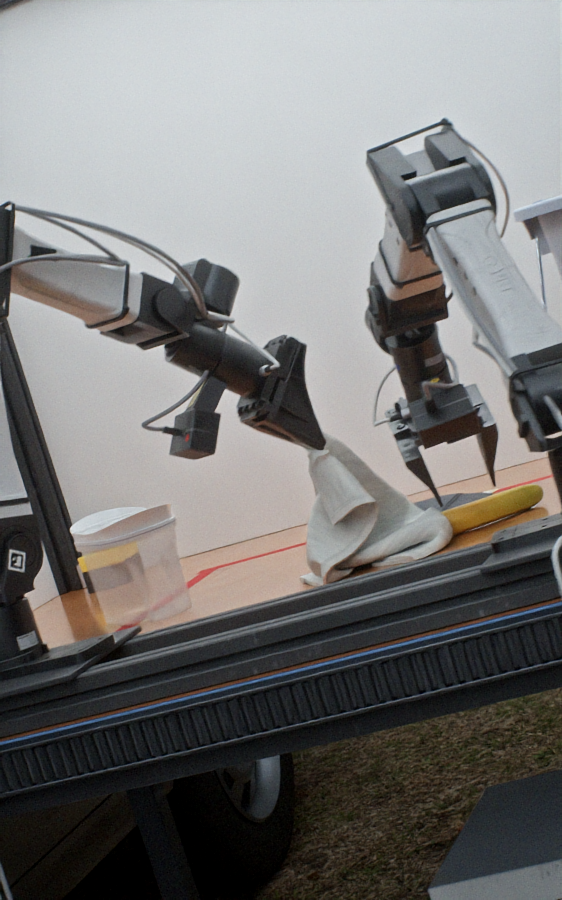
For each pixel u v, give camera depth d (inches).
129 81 112.04
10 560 75.65
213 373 85.87
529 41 105.37
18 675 75.48
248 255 111.77
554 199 90.43
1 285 77.25
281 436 87.76
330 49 108.49
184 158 111.88
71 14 112.35
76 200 114.12
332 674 68.40
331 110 109.05
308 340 111.61
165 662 71.71
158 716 70.28
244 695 69.22
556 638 65.80
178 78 111.20
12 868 118.67
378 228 109.42
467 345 109.10
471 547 74.04
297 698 68.85
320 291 110.94
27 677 74.81
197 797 152.26
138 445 115.53
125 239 78.98
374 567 88.18
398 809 173.45
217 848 154.32
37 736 73.02
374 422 88.96
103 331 84.08
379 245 83.25
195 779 152.24
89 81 112.71
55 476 117.01
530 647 66.08
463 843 94.44
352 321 110.71
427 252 75.84
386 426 111.16
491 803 99.75
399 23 107.18
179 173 112.11
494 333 71.77
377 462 111.65
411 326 85.76
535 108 105.88
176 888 117.31
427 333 86.20
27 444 115.78
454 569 73.23
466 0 105.94
